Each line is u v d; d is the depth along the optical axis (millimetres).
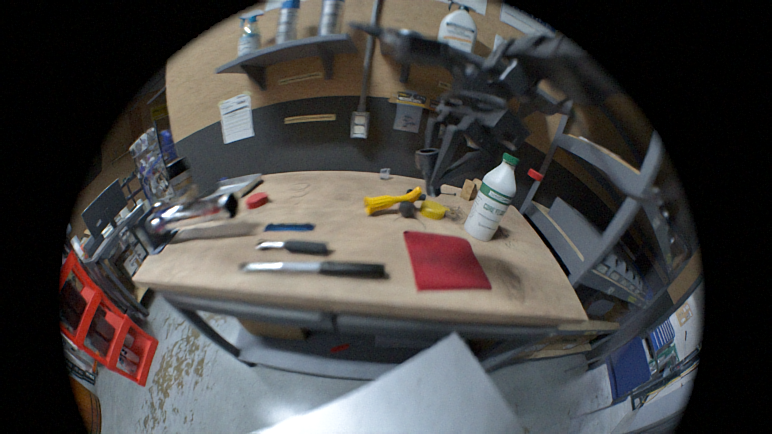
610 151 185
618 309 744
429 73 326
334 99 420
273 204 466
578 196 570
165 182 1376
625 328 58
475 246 437
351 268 310
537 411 983
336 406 268
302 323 444
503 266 408
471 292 343
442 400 289
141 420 463
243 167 591
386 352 984
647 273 540
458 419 270
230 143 477
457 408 282
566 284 424
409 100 381
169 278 276
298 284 309
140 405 527
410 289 329
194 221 291
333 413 261
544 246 534
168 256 315
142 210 691
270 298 309
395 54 73
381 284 328
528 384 1114
